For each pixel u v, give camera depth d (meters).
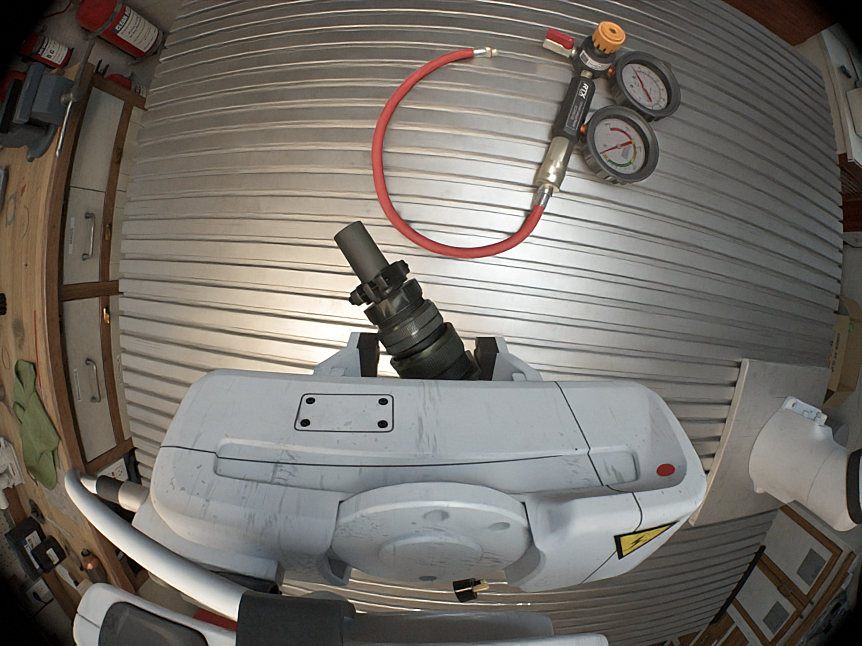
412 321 0.160
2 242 0.433
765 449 0.406
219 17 0.365
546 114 0.388
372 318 0.166
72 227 0.525
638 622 0.514
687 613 0.516
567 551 0.084
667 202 0.400
